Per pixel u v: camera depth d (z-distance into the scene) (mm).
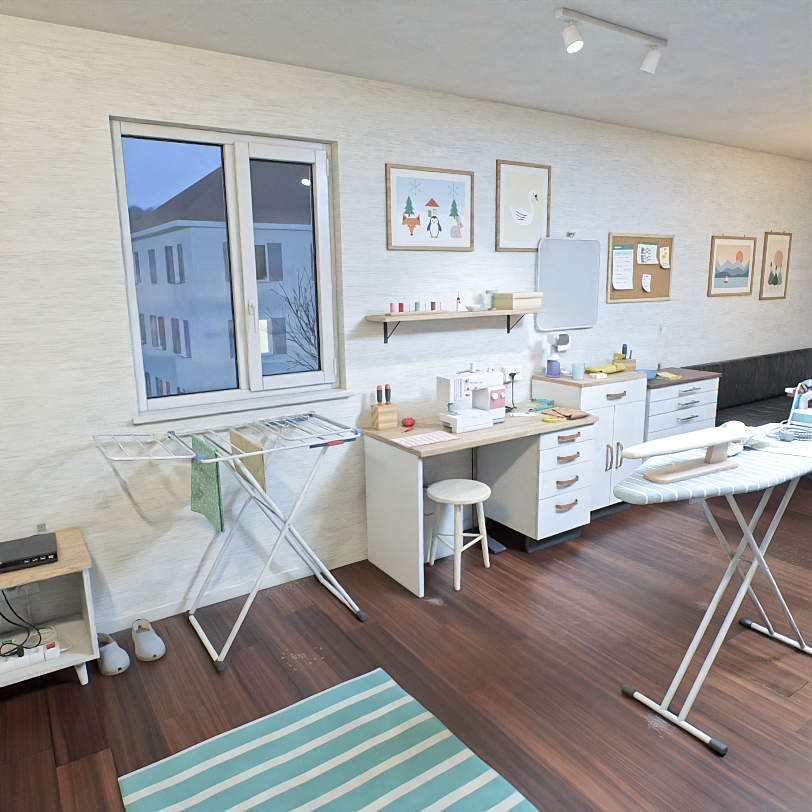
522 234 3663
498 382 3282
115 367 2571
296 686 2348
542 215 3727
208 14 2224
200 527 2877
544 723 2132
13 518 2451
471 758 1967
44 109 2296
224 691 2324
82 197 2409
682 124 3980
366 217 3097
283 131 2801
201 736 2094
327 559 3277
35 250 2351
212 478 2443
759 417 4538
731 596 2948
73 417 2513
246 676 2411
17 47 2222
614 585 3075
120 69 2411
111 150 2438
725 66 2865
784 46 2614
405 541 3035
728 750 1992
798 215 5384
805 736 2044
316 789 1862
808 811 1756
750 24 2379
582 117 3775
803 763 1931
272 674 2422
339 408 3183
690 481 1853
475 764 1943
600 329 4189
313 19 2286
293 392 3099
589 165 3892
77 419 2523
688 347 4781
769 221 5141
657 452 1797
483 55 2689
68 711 2223
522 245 3676
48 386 2447
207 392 2888
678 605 2878
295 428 3065
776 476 1892
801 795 1812
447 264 3413
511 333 3751
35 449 2456
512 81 3057
